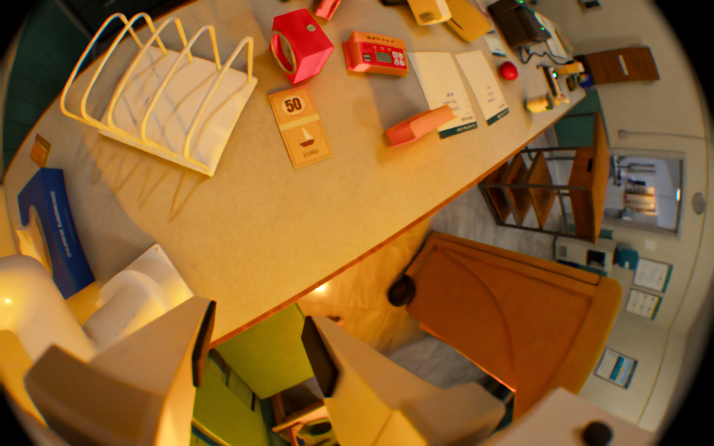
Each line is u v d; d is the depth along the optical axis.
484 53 0.504
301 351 0.888
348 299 1.479
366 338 1.572
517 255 0.969
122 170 0.268
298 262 0.397
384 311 1.591
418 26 0.419
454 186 0.498
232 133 0.332
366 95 0.400
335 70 0.374
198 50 0.282
